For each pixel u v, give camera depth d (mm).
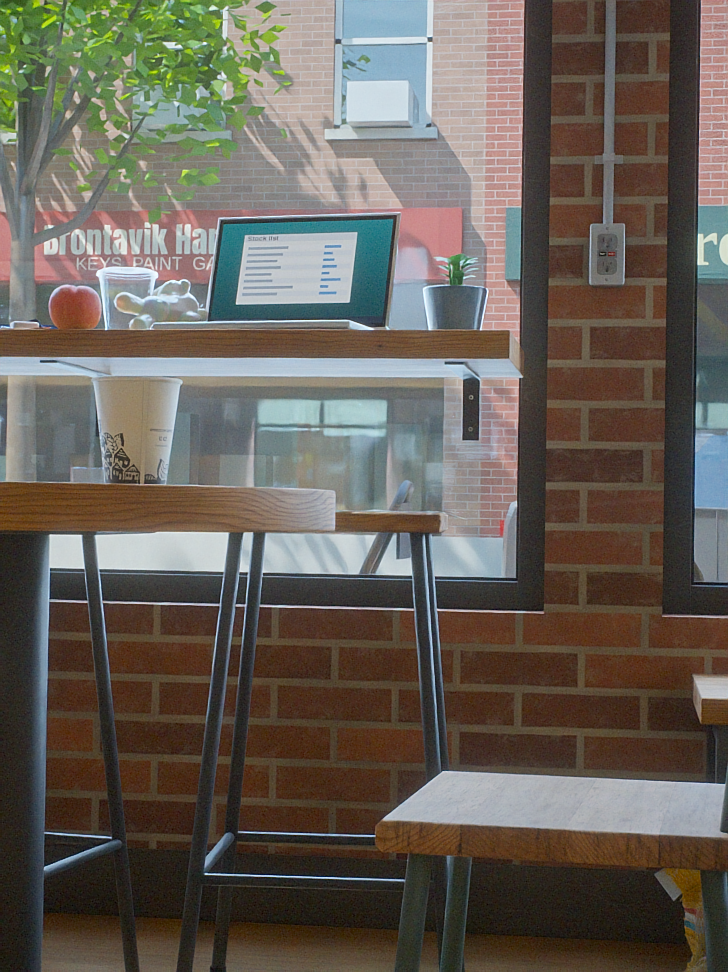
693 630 3138
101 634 2763
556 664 3171
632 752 3149
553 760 3168
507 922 3162
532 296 3280
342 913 3204
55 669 3302
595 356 3172
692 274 3240
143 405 1830
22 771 1790
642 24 3173
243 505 1617
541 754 3172
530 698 3176
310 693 3233
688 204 3244
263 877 2511
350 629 3225
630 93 3173
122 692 3283
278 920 3221
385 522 2520
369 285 3110
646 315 3161
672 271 3245
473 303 3058
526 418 3277
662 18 3168
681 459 3236
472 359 2831
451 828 1580
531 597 3269
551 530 3177
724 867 1530
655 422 3155
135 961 2783
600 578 3163
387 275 3108
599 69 3182
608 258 3118
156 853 3255
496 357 2817
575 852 1556
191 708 3264
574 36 3189
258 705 3246
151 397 1832
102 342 2909
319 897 3211
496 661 3186
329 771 3225
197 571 3388
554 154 3190
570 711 3166
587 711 3162
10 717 1789
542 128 3284
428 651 2523
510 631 3184
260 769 3243
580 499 3171
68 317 2939
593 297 3175
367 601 3312
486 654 3189
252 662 2830
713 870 1536
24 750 1791
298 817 3231
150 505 1555
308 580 3329
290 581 3334
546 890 3154
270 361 2931
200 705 3261
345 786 3220
